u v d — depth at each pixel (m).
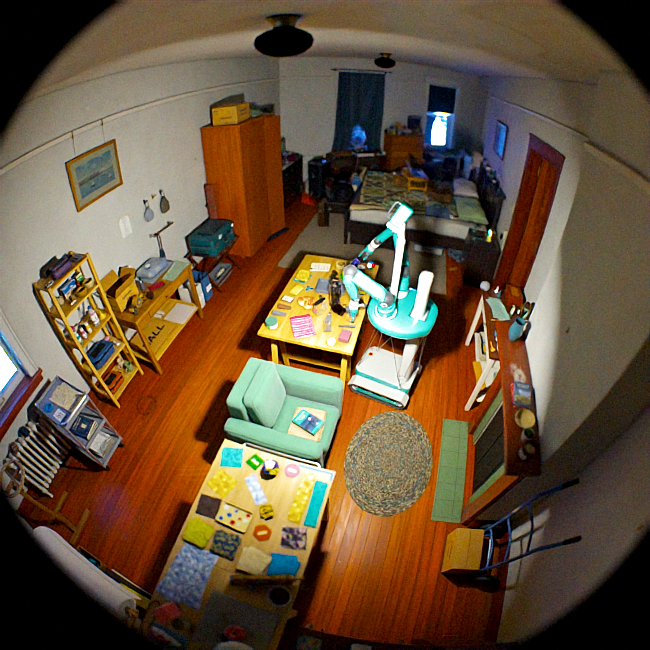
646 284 0.797
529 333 1.959
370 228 4.863
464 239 4.579
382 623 1.523
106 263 2.747
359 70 5.476
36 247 1.858
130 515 1.985
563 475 1.381
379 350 3.295
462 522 2.072
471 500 2.185
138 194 2.967
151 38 1.065
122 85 2.181
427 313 2.520
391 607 1.622
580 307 1.313
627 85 0.743
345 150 6.536
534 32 0.786
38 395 2.006
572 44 0.728
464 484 2.365
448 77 6.091
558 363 1.458
